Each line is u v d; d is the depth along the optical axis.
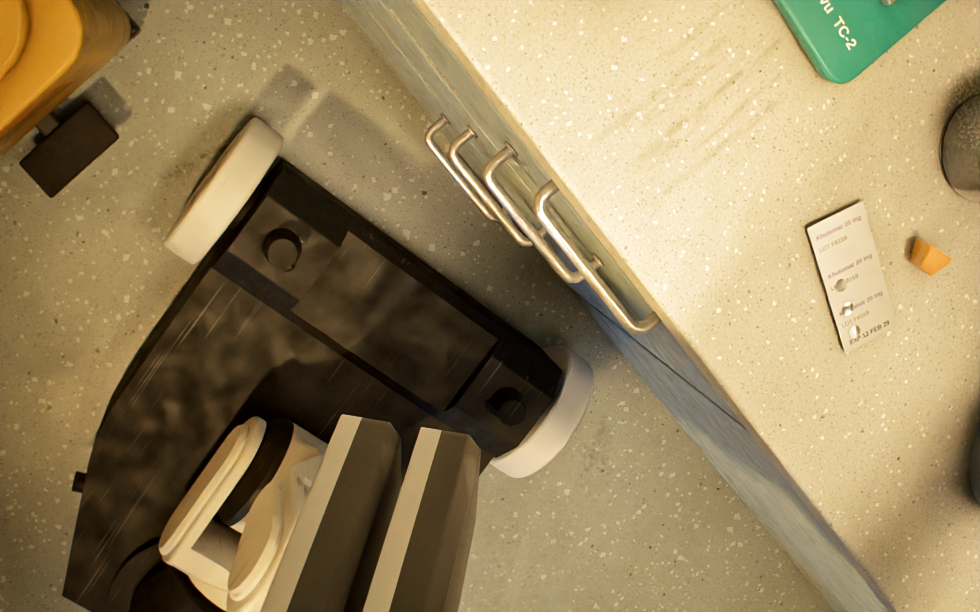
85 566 1.272
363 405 1.359
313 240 1.241
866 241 0.706
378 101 1.431
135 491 1.275
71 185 1.308
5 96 0.745
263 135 1.251
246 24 1.341
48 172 1.239
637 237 0.651
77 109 1.237
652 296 0.668
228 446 1.192
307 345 1.312
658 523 1.768
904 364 0.750
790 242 0.691
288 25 1.361
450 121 1.168
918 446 0.774
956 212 0.734
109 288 1.359
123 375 1.393
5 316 1.314
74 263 1.333
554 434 1.435
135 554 1.277
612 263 0.891
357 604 0.132
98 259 1.344
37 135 1.276
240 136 1.244
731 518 1.819
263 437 1.187
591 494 1.708
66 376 1.364
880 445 0.761
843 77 0.657
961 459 0.793
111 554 1.281
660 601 1.810
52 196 1.249
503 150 0.886
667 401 1.473
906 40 0.685
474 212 1.521
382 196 1.467
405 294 1.320
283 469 1.146
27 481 1.376
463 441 0.149
